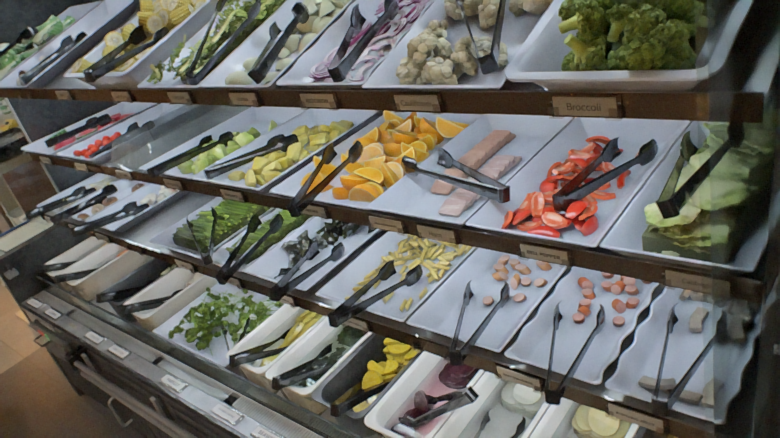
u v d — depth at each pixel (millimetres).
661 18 689
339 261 1462
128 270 2371
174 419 1809
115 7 2139
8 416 2657
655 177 1023
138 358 1873
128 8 2012
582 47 711
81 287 2253
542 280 1243
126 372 1852
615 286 1169
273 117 1934
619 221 935
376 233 1579
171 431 1788
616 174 1071
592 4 706
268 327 1716
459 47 909
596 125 1276
